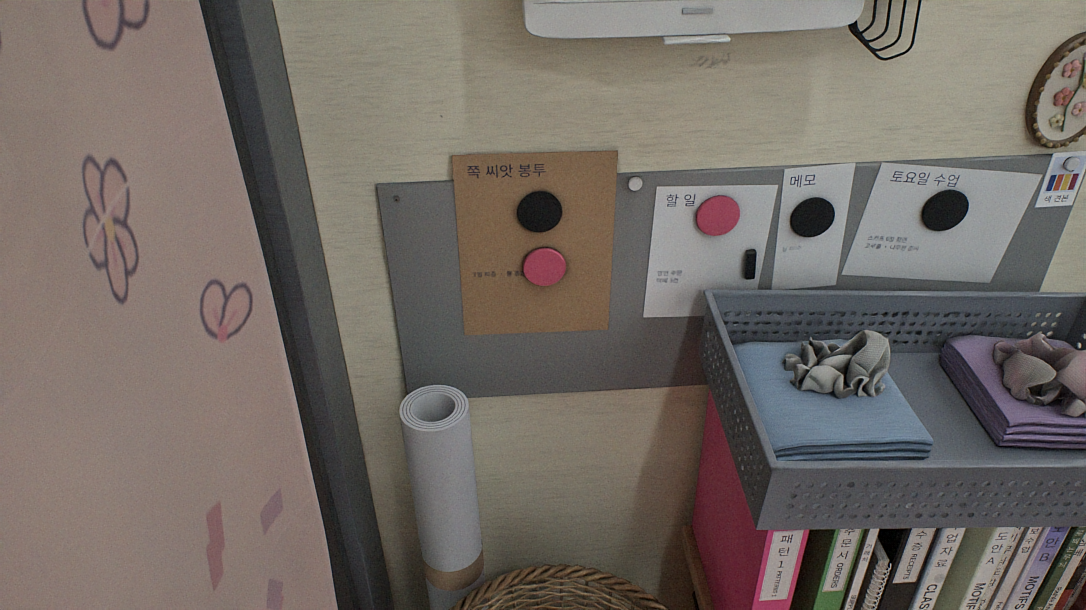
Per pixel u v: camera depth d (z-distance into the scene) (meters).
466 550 1.013
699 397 1.081
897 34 0.819
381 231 0.908
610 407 1.081
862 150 0.890
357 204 0.887
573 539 1.228
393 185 0.869
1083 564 0.992
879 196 0.914
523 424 1.088
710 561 1.080
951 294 0.961
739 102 0.849
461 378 1.026
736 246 0.939
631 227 0.917
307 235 0.849
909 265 0.970
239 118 0.708
